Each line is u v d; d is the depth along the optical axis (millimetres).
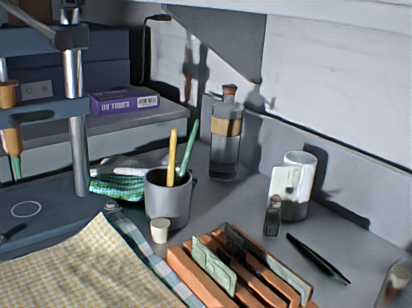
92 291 412
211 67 825
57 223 509
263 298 386
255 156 728
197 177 691
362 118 564
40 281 418
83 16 1343
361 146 576
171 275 444
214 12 589
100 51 864
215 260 398
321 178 611
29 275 425
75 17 467
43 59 787
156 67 1009
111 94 831
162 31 929
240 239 468
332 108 604
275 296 387
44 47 450
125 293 413
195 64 869
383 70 518
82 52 838
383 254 504
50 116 492
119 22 1124
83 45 482
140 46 1053
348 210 582
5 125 457
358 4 253
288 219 573
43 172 704
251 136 724
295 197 556
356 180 558
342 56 566
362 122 565
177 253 445
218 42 617
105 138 765
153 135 840
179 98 954
